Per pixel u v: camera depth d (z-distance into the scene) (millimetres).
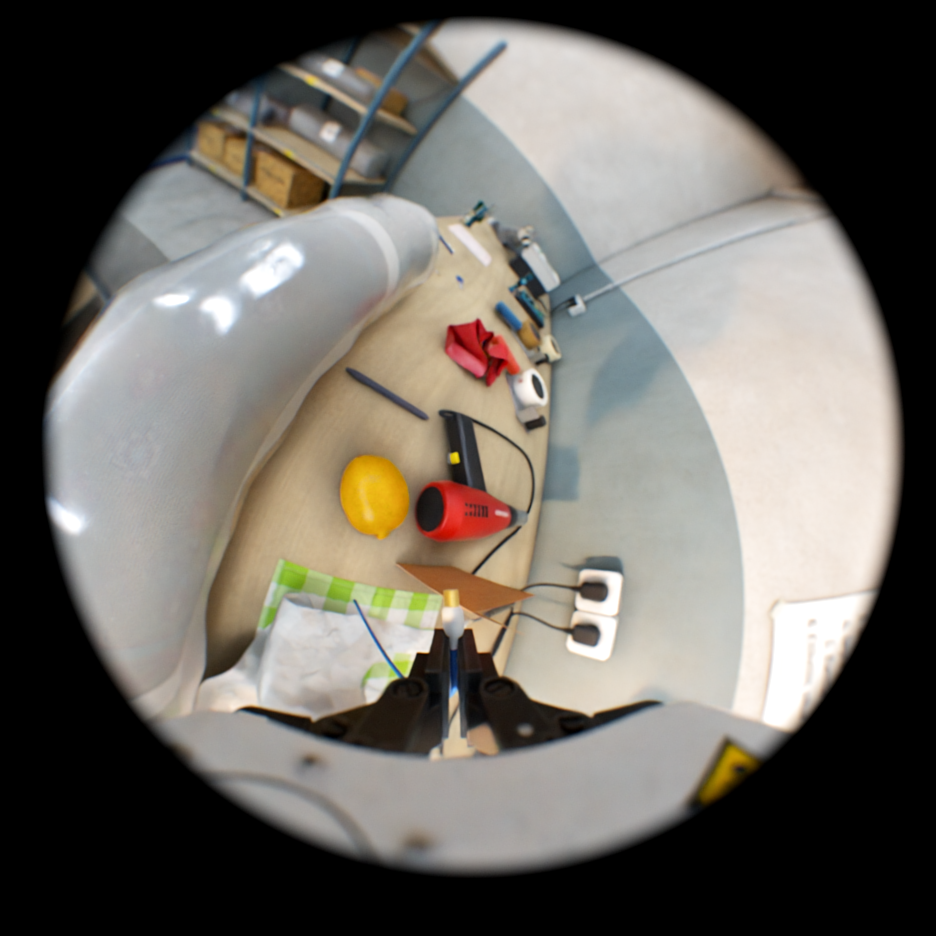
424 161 630
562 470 538
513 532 415
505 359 393
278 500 156
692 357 365
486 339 377
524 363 618
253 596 111
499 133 435
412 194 849
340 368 227
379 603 203
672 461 329
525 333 608
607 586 282
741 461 211
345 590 181
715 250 345
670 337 440
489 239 736
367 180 622
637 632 219
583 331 783
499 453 432
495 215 941
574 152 445
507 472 441
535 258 735
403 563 242
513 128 394
